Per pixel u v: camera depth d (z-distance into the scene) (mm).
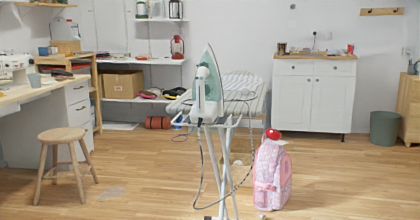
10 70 2492
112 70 4129
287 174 2388
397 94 3742
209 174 2888
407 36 3596
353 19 3641
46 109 2863
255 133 3885
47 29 3575
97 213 2341
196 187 2672
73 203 2470
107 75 3847
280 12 3745
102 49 4195
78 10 4084
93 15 4101
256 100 1544
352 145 3522
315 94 3490
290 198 2510
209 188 2655
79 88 2925
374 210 2368
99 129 3899
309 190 2625
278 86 3534
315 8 3677
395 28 3596
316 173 2904
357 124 3885
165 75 4136
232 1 3803
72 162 2427
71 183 2762
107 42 4163
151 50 4093
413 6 3525
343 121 3506
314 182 2749
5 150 3024
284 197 2350
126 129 4024
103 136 3820
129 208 2394
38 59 3332
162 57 4049
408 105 3404
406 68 3667
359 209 2378
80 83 3000
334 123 3534
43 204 2467
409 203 2461
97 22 4126
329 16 3672
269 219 2255
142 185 2712
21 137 2967
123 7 4016
